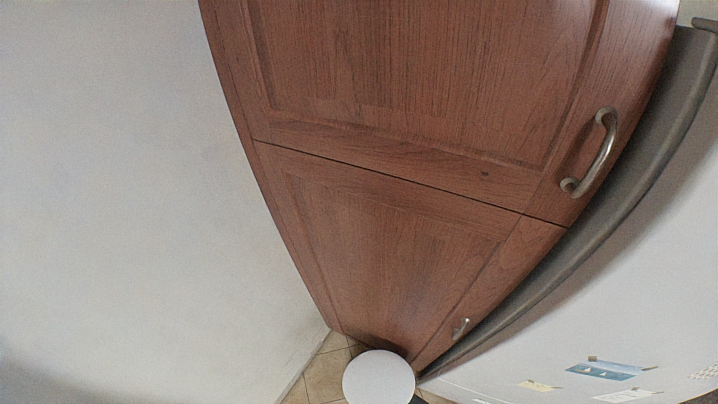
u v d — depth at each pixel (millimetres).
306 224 658
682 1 244
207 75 413
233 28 335
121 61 268
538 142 252
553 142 240
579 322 263
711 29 68
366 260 615
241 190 596
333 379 1325
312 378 1327
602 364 295
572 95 201
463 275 473
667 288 163
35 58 151
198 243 520
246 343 786
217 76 433
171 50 332
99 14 204
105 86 262
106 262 331
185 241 486
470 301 516
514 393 595
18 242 183
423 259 496
